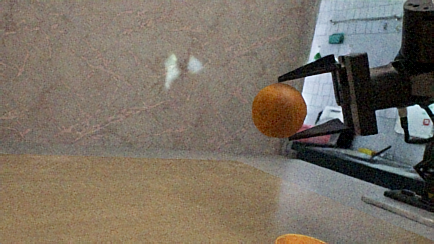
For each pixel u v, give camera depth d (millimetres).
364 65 388
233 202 523
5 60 621
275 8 1002
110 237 337
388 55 2355
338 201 652
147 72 795
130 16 745
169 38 812
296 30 1074
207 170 707
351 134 2497
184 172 654
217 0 874
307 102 2872
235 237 392
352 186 824
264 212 502
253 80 1003
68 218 362
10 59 626
